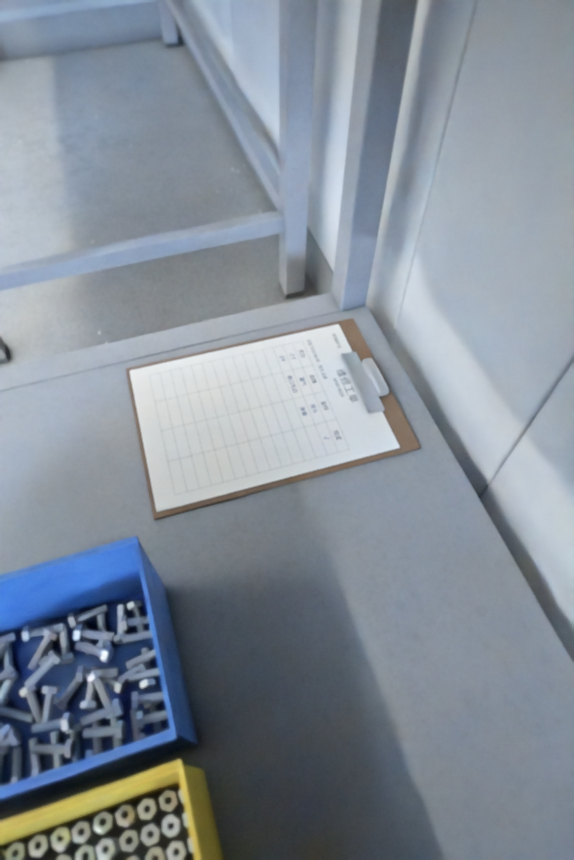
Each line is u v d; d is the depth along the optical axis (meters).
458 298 0.598
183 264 1.128
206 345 0.735
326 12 0.722
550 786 0.456
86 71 1.621
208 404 0.675
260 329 0.753
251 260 1.135
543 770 0.463
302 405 0.675
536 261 0.465
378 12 0.473
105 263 0.887
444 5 0.489
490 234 0.515
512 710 0.489
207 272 1.115
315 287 1.081
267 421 0.661
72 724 0.465
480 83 0.472
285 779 0.460
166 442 0.644
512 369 0.538
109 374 0.707
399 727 0.482
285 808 0.448
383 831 0.440
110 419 0.667
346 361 0.708
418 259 0.661
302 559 0.569
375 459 0.633
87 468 0.629
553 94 0.399
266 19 0.954
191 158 1.352
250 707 0.491
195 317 1.043
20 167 1.332
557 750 0.471
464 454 0.678
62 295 1.077
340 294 0.756
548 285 0.459
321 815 0.446
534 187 0.444
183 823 0.435
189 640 0.523
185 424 0.659
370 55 0.505
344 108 0.748
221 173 1.315
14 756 0.458
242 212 1.228
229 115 1.151
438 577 0.558
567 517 0.514
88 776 0.421
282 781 0.459
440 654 0.516
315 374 0.702
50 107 1.499
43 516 0.595
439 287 0.631
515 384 0.539
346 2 0.662
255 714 0.488
